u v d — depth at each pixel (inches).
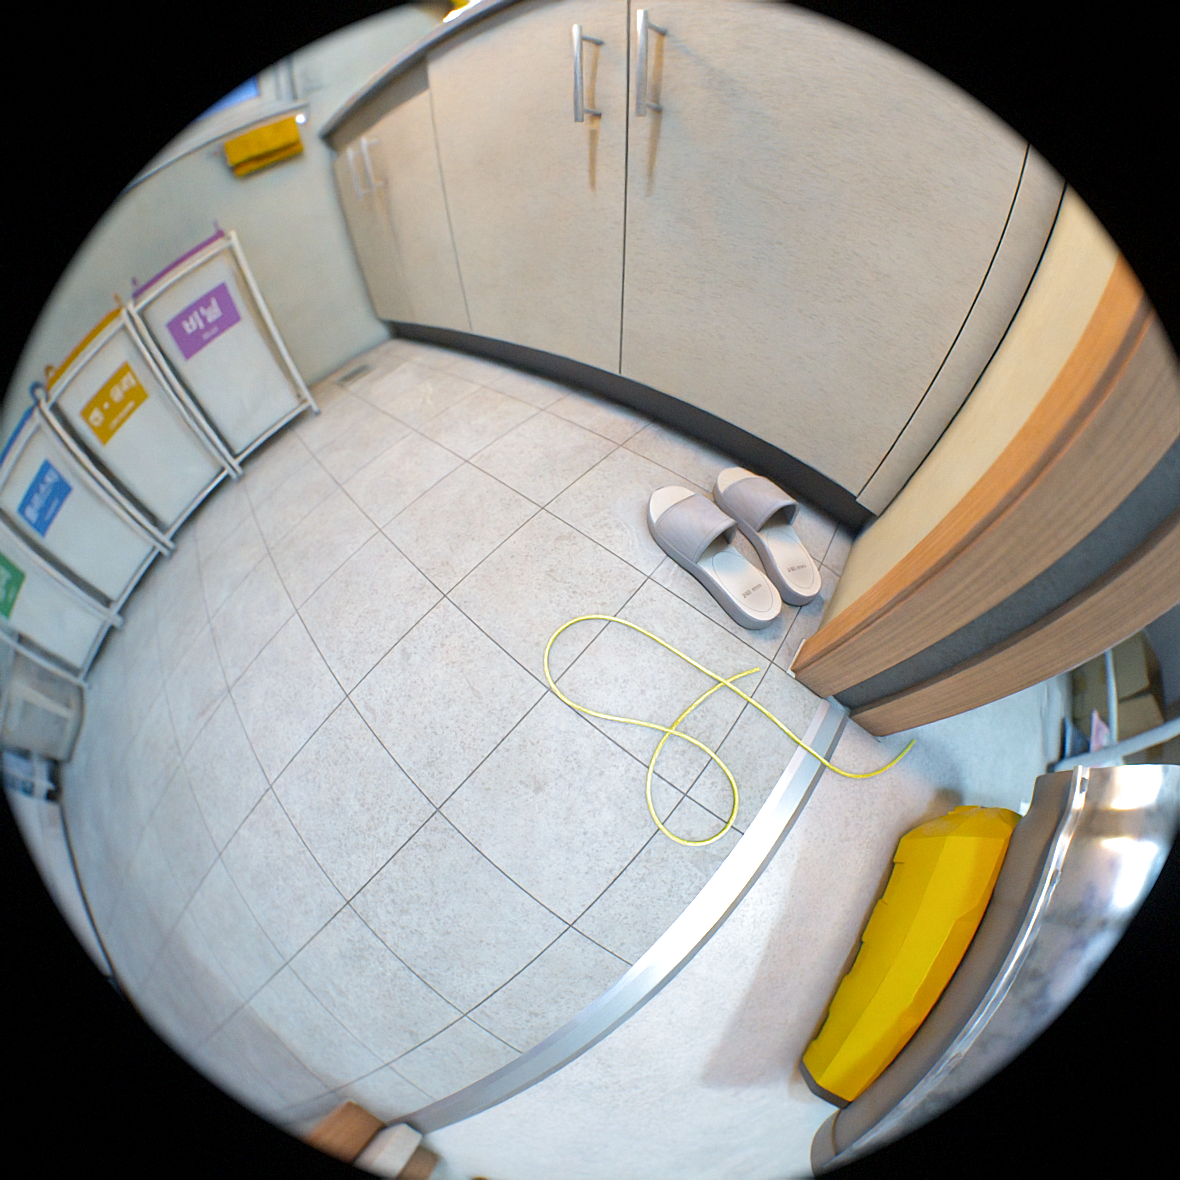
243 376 20.44
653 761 14.77
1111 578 2.87
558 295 19.66
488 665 17.07
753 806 13.73
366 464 24.69
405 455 24.87
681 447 24.60
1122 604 2.63
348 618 18.22
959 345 7.87
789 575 17.99
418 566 19.85
